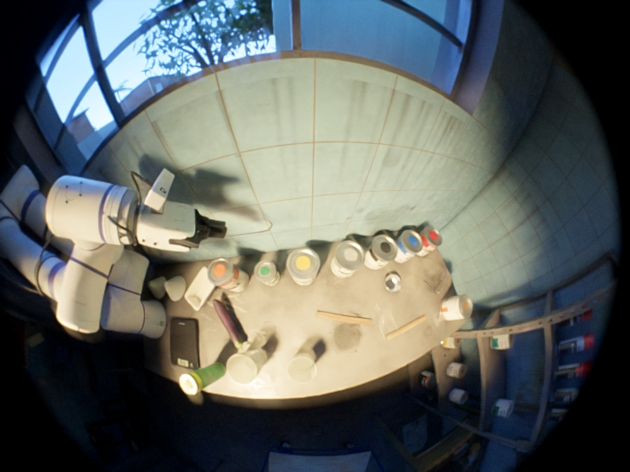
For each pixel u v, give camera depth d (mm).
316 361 376
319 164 284
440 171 324
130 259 311
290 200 366
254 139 213
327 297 501
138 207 122
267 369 356
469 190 426
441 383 390
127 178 164
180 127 148
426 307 444
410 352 356
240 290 496
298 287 524
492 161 256
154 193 119
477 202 479
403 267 552
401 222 584
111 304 176
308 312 472
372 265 521
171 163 194
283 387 320
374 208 456
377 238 495
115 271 232
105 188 74
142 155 149
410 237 496
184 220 196
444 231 775
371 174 325
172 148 172
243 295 502
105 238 82
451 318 360
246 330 430
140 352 678
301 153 256
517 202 219
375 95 162
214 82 112
